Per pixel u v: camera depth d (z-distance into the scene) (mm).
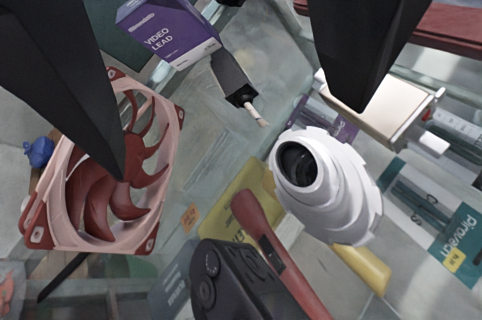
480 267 233
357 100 65
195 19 286
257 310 116
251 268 143
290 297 144
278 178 152
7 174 1252
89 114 51
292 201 154
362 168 150
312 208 137
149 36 297
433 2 177
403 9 52
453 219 258
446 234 255
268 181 356
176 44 310
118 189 220
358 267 259
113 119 64
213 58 280
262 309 118
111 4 1516
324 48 74
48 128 1496
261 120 209
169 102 277
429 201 275
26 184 1280
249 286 128
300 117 406
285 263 298
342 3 66
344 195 134
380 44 56
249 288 126
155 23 284
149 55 1754
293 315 130
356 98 65
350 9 63
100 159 57
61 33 53
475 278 231
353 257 265
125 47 1644
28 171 1353
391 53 57
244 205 357
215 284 131
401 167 305
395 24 54
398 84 156
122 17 279
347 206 137
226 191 495
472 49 152
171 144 268
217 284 131
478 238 242
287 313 128
